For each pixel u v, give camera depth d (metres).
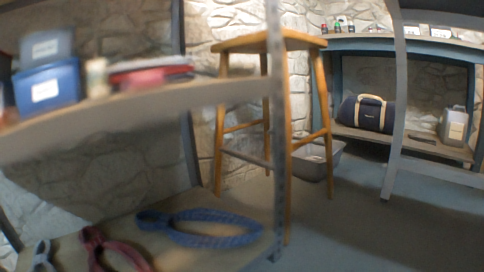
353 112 1.172
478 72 0.552
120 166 0.588
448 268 0.248
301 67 1.209
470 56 0.416
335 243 0.547
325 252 0.519
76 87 0.324
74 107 0.156
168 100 0.237
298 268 0.478
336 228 0.615
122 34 0.505
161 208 0.655
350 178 0.932
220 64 0.669
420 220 0.506
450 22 0.298
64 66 0.286
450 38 0.493
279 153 0.412
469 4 0.172
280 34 0.354
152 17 0.559
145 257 0.423
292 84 1.167
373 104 1.086
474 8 0.170
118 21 0.480
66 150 0.442
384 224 0.564
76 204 0.473
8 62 0.197
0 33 0.166
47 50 0.246
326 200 0.791
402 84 0.540
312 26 1.246
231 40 0.559
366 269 0.407
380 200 0.703
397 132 0.599
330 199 0.786
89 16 0.402
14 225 0.263
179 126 0.728
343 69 1.456
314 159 1.170
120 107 0.196
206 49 0.740
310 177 0.944
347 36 0.929
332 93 1.597
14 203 0.278
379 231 0.540
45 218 0.375
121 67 0.360
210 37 0.740
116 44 0.501
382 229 0.544
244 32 0.851
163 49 0.622
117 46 0.505
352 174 0.968
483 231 0.256
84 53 0.431
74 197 0.468
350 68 1.406
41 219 0.361
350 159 1.146
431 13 0.347
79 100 0.341
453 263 0.250
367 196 0.758
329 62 1.493
